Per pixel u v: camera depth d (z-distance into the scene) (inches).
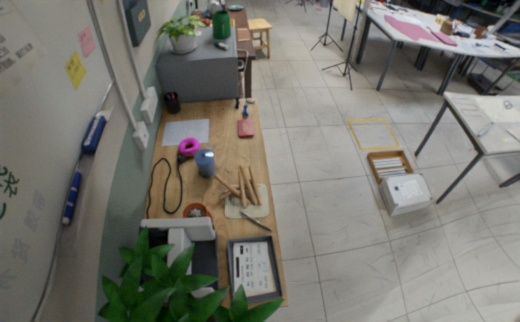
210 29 59.90
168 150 47.88
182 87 55.08
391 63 129.64
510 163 84.82
